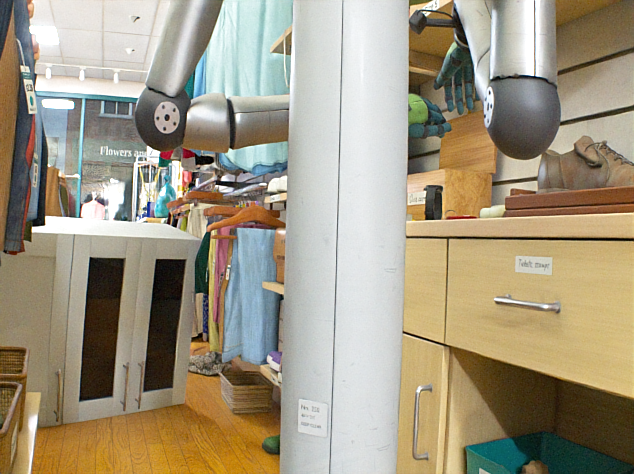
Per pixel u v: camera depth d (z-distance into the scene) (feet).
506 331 3.065
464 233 3.465
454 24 3.124
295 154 2.200
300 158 2.172
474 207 4.657
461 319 3.483
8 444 3.073
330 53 2.101
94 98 27.962
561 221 2.670
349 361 2.074
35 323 7.733
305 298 2.132
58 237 7.807
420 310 3.951
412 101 3.555
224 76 8.412
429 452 3.748
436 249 3.785
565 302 2.640
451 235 3.601
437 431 3.672
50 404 8.077
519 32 2.025
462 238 3.670
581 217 2.540
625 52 3.512
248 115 3.000
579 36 3.891
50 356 7.977
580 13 3.792
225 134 2.955
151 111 2.784
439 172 4.635
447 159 5.420
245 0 8.530
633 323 2.226
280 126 3.078
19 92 2.289
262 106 3.040
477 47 2.517
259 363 8.640
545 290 2.782
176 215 13.039
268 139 3.101
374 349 2.099
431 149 5.895
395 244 2.159
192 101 2.969
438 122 3.649
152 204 22.015
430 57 5.076
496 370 3.780
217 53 8.382
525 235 2.928
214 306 9.035
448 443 3.644
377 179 2.101
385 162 2.119
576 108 3.940
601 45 3.683
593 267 2.471
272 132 3.076
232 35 8.455
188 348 10.062
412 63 5.390
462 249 3.502
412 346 4.034
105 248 8.452
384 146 2.117
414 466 3.921
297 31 2.222
